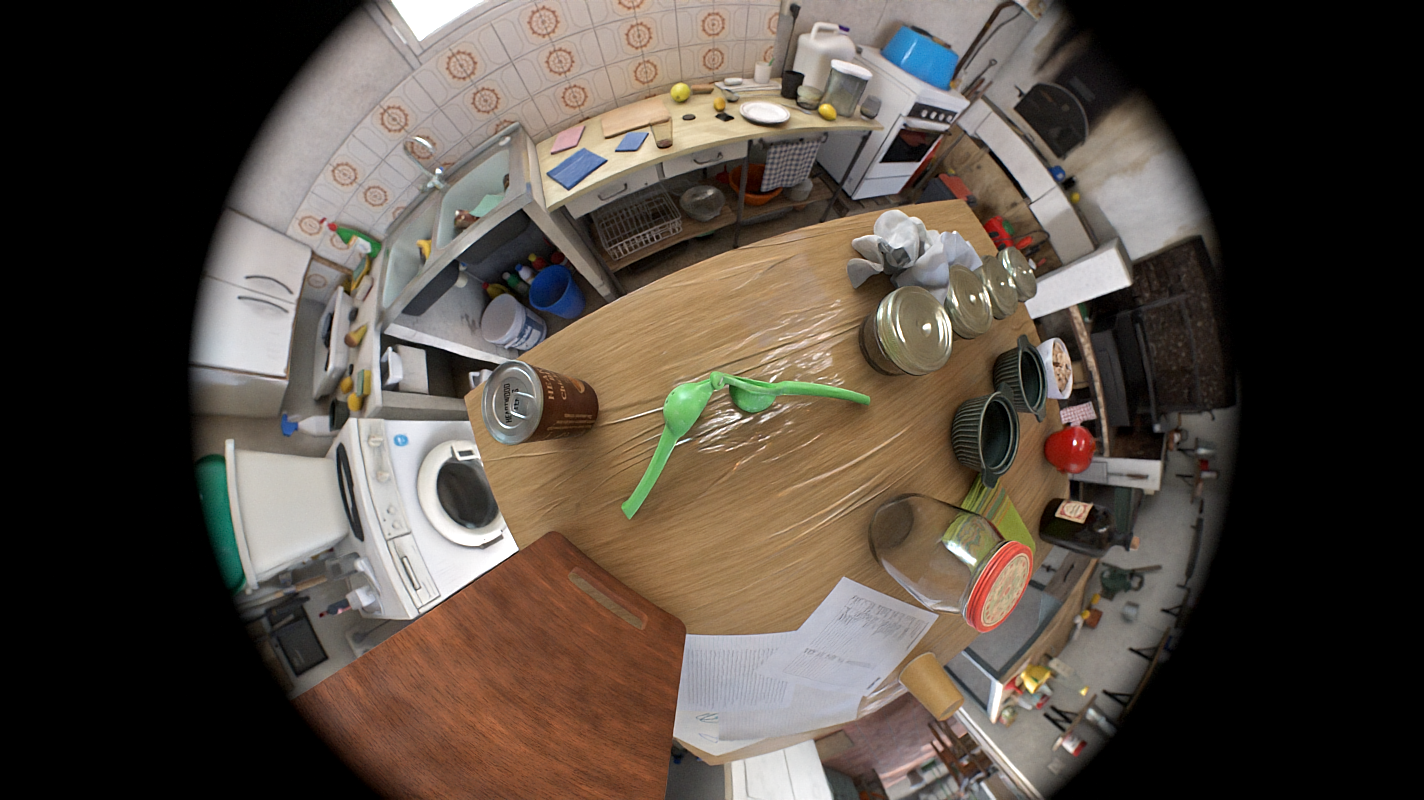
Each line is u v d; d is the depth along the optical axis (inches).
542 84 16.29
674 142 23.51
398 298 17.32
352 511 9.64
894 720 38.04
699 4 12.06
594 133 24.05
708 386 9.46
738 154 27.43
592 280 39.85
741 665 9.92
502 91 14.15
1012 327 12.09
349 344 14.99
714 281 12.04
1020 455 11.12
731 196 45.57
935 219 12.85
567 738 2.65
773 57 22.48
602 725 3.54
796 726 8.99
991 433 10.73
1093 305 24.71
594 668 5.38
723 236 53.64
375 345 17.31
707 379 10.49
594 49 14.74
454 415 32.00
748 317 11.85
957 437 10.52
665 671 6.78
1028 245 36.68
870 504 10.96
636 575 10.58
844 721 8.75
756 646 10.09
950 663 29.56
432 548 16.40
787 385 10.10
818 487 11.07
